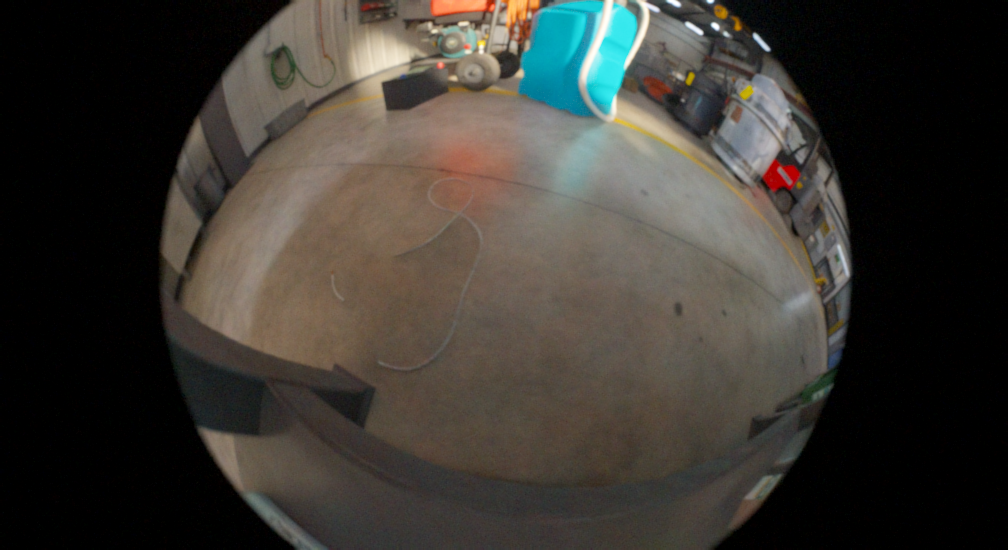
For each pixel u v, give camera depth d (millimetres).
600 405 269
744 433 180
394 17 1158
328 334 284
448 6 463
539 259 387
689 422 238
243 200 471
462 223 416
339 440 82
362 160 532
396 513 56
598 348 314
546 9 408
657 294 370
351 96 1146
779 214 1281
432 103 797
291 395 91
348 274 343
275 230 384
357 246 374
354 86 1513
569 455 229
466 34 650
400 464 94
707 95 860
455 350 300
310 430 73
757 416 187
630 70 1206
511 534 57
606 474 208
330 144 620
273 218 406
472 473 210
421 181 476
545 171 525
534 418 259
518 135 624
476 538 53
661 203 525
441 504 67
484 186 475
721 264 438
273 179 525
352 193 452
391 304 325
